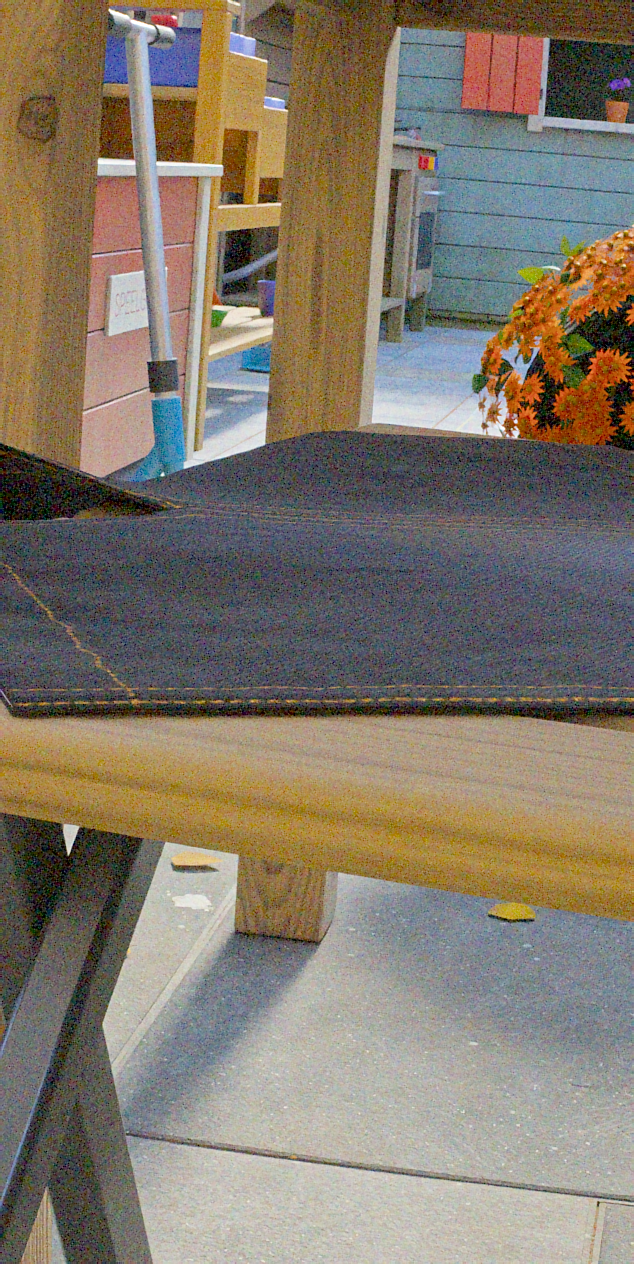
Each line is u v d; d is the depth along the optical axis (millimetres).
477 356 6388
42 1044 520
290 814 297
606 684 346
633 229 2108
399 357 6165
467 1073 1354
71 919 537
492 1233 1144
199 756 302
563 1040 1416
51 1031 521
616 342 2021
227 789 299
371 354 1505
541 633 381
